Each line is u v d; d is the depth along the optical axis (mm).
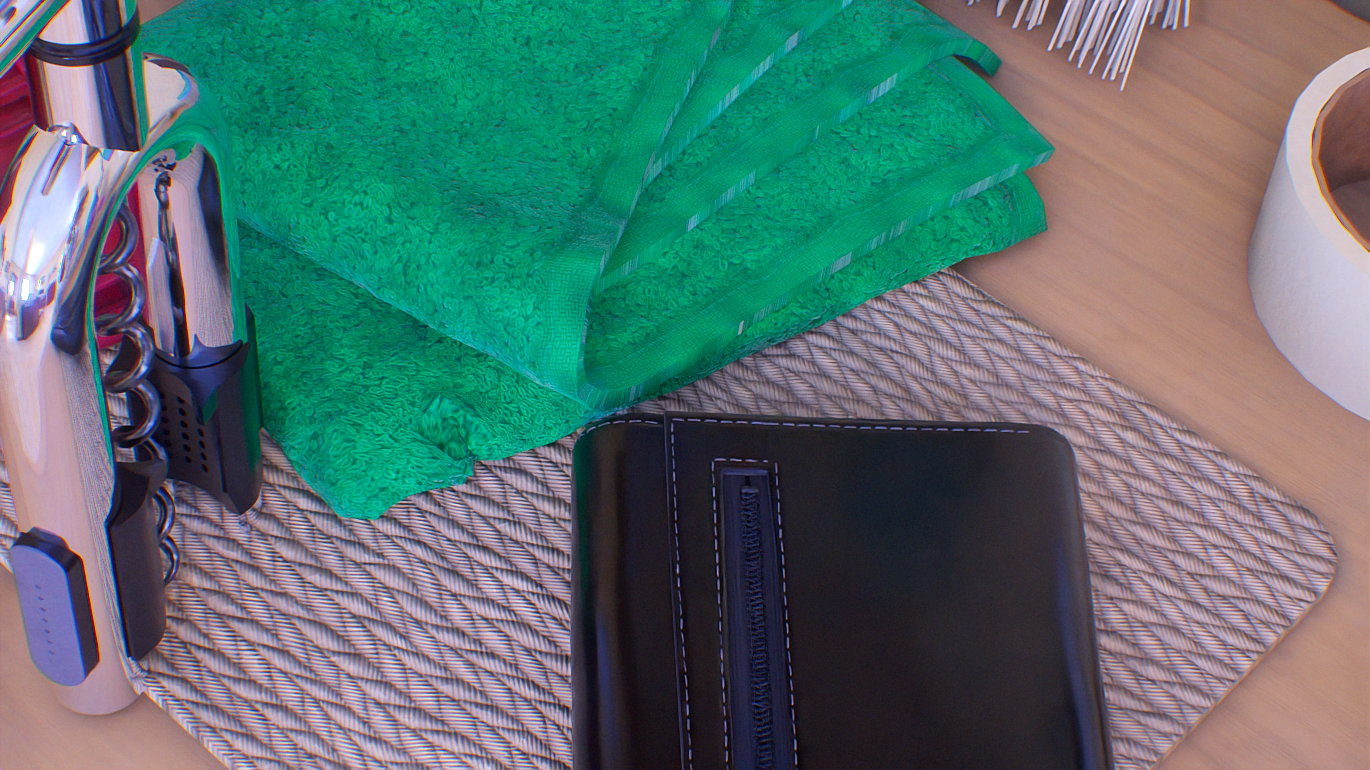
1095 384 553
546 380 508
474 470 526
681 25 570
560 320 503
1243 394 559
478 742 483
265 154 525
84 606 456
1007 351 557
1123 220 591
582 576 483
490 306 508
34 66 394
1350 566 529
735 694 464
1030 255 582
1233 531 529
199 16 548
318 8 555
